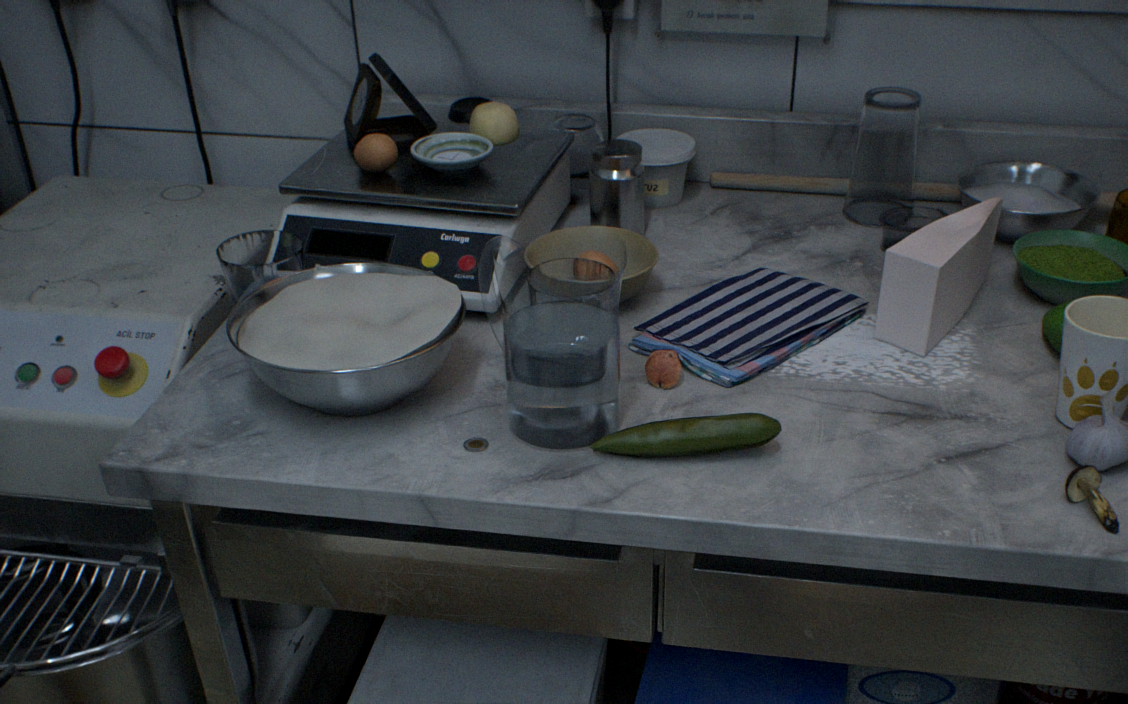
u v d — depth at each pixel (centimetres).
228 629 132.6
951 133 160.2
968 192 155.0
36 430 143.1
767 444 117.7
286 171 183.0
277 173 183.5
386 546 115.8
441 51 168.6
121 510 148.6
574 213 161.4
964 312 137.8
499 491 111.7
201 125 180.8
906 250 127.6
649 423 115.1
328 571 123.0
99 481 146.3
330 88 174.3
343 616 206.2
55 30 175.6
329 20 168.5
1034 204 154.0
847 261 149.6
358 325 120.4
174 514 121.3
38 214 169.4
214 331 150.6
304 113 177.1
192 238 163.0
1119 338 110.9
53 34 176.0
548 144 151.7
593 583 118.4
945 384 126.4
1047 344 133.0
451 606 123.2
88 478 146.3
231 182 185.6
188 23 171.9
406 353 114.0
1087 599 108.0
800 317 134.7
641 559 115.6
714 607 117.7
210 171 179.5
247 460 115.9
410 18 166.5
